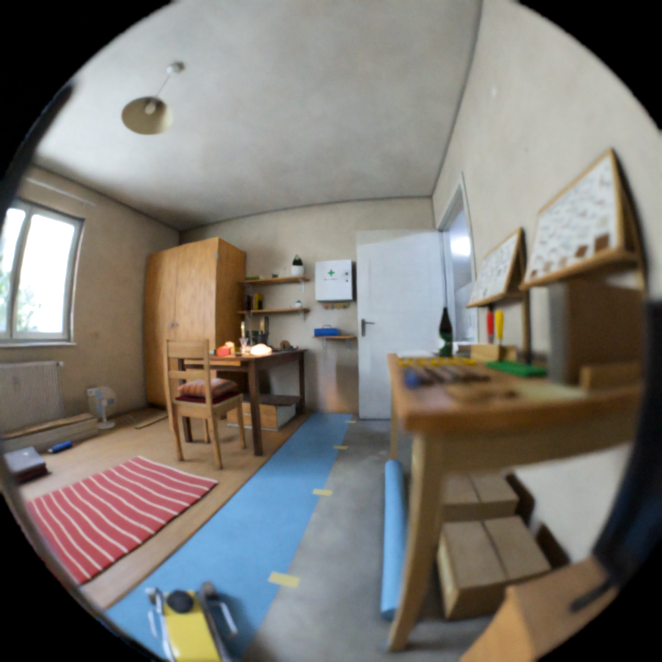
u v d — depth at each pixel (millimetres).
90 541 486
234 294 2752
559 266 540
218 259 2421
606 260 355
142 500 931
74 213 1460
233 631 349
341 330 2776
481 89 880
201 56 733
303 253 2846
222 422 2351
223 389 1607
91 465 1081
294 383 2869
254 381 1665
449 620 422
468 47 720
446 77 1012
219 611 446
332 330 2579
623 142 236
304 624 456
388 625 448
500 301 1194
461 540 616
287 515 1044
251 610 484
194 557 674
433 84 1094
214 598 478
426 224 2613
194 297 2442
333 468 1541
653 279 288
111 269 2086
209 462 1502
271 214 2917
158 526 778
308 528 959
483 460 321
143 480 1116
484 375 498
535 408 306
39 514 371
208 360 1402
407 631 332
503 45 477
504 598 394
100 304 1976
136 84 721
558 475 628
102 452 1300
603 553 157
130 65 520
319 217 2815
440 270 2436
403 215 2654
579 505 473
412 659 294
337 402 2786
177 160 1685
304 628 439
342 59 947
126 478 1082
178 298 2483
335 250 2784
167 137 1365
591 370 321
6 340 840
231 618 429
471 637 327
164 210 2495
